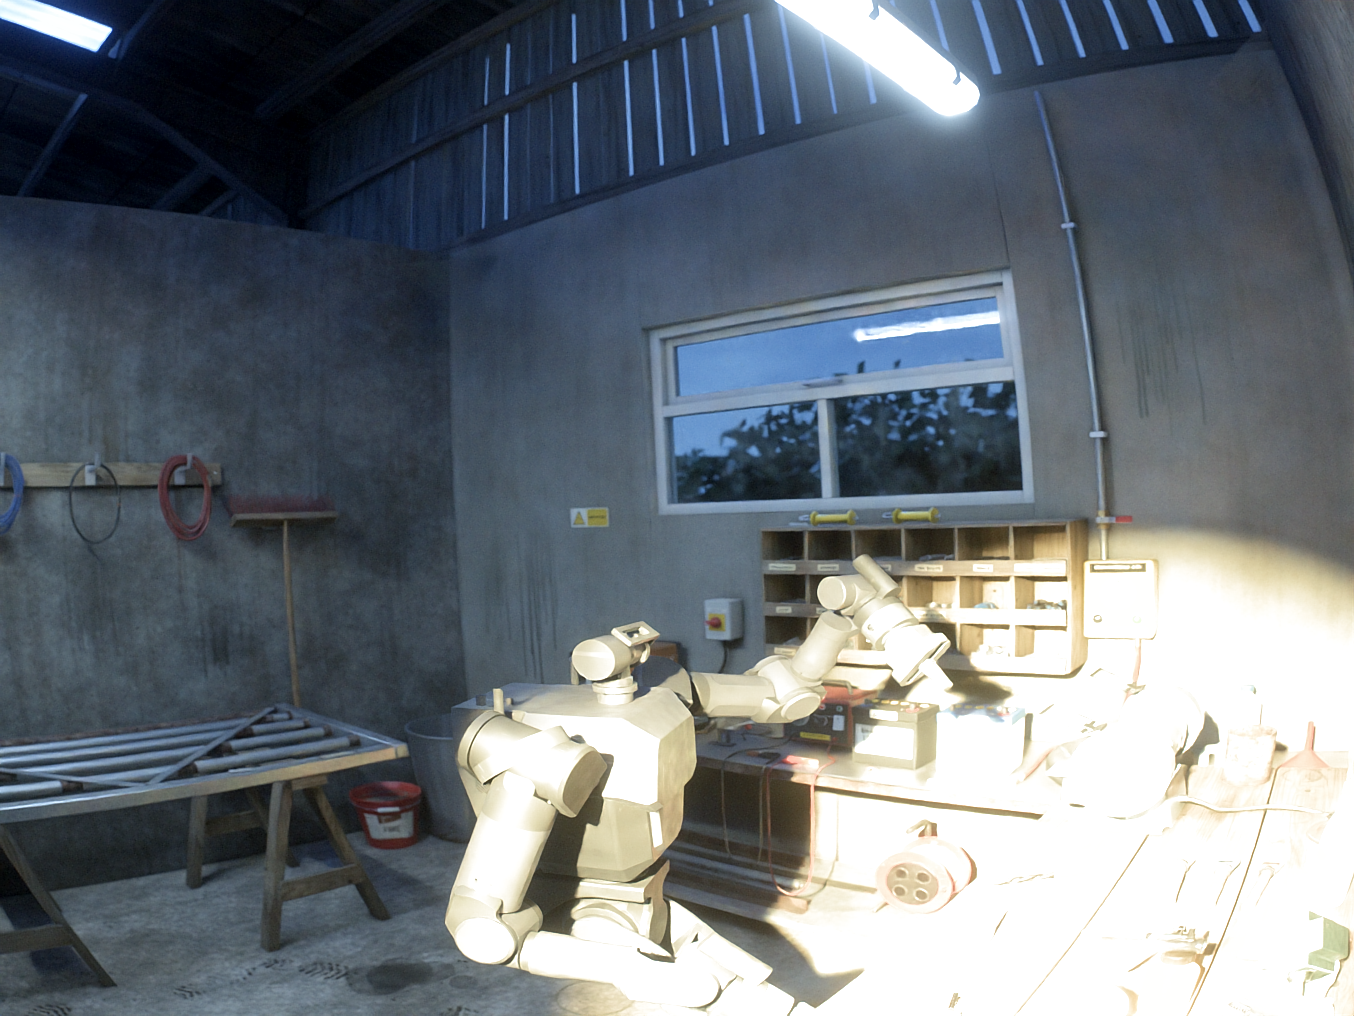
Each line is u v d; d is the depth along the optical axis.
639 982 0.941
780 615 2.728
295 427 3.518
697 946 0.992
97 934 2.235
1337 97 0.952
